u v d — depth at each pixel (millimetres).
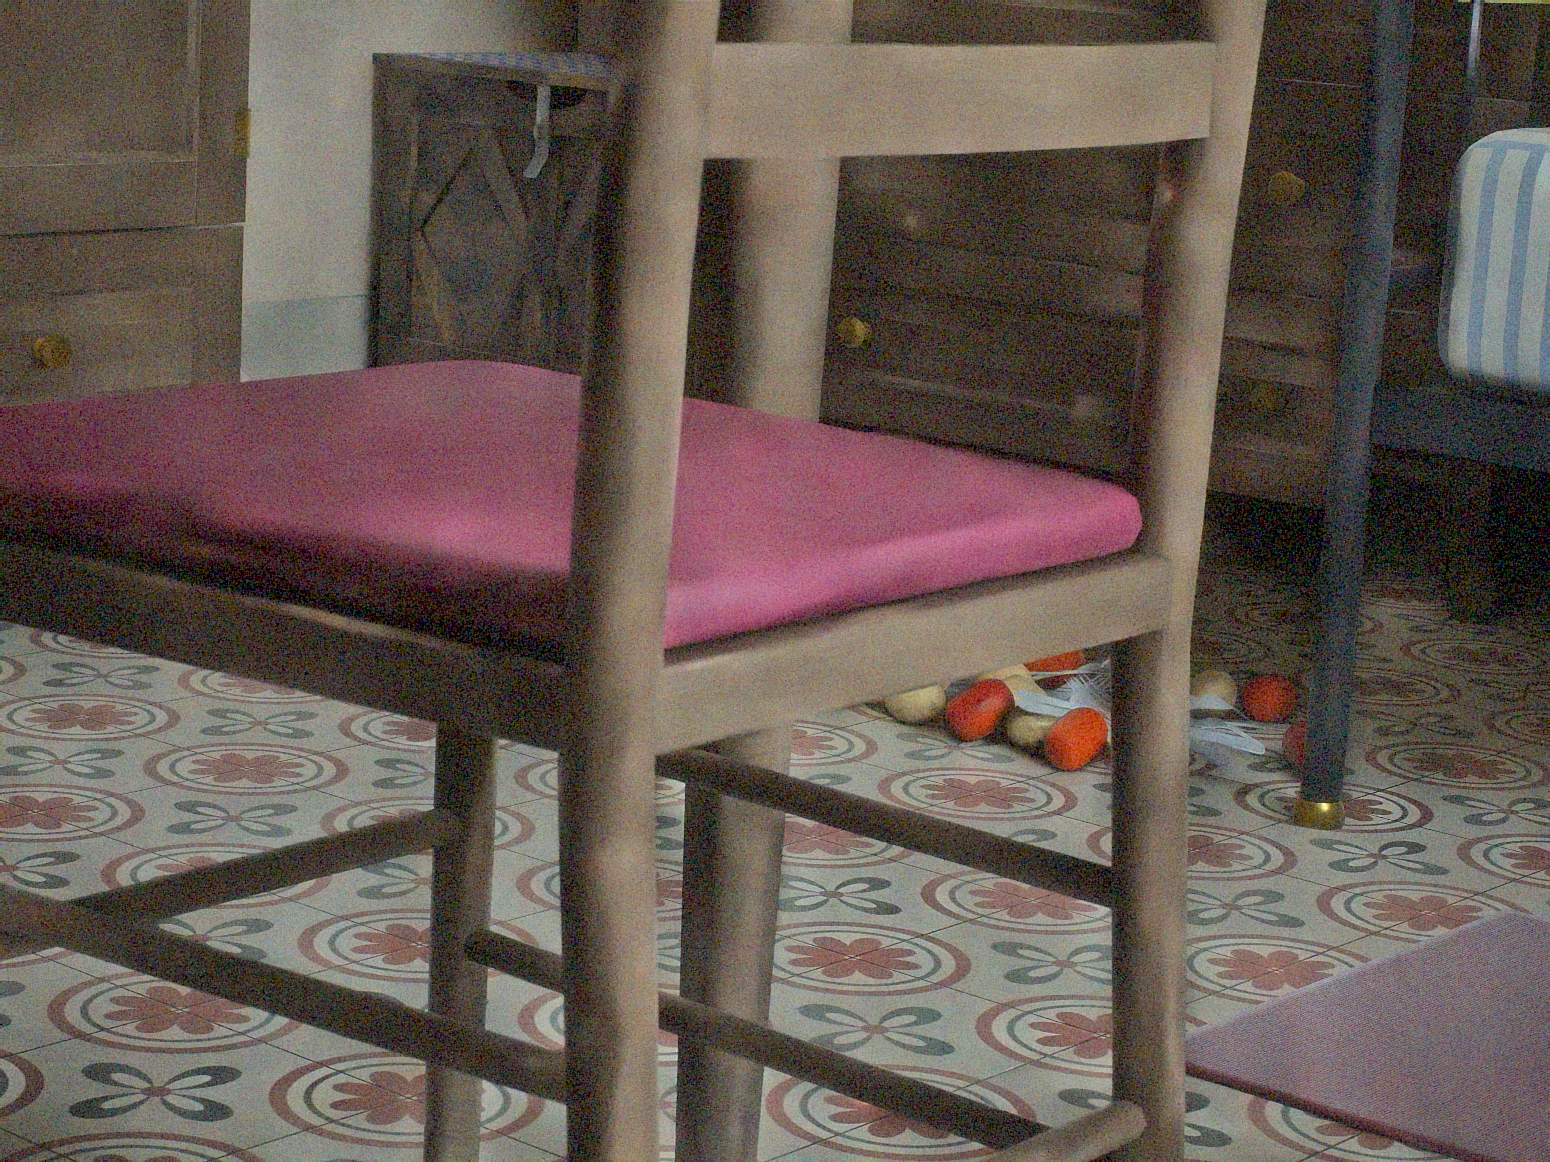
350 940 2226
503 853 2441
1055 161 3646
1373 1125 1979
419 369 1578
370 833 1621
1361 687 3118
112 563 1238
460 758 1659
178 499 1233
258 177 4371
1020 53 1191
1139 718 1378
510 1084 1162
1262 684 2939
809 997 2165
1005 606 1276
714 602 1152
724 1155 1764
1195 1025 2154
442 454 1357
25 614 1259
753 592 1168
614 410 1088
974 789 2688
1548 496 3443
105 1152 1843
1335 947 2332
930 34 3733
